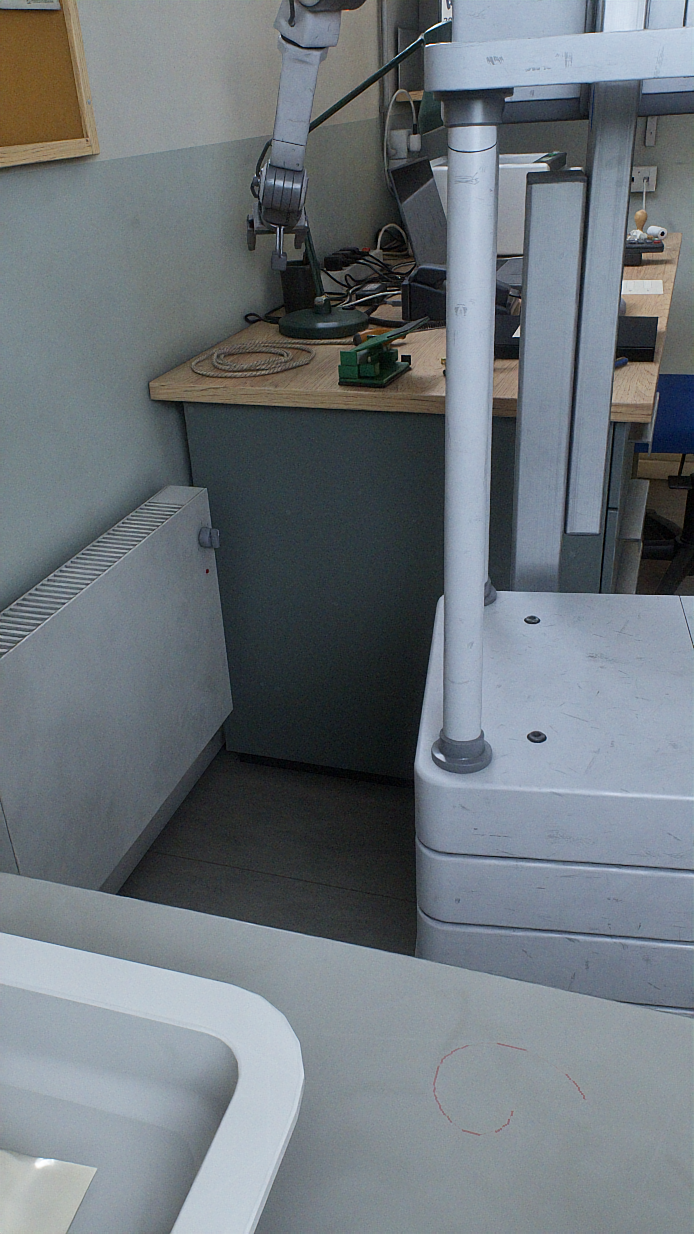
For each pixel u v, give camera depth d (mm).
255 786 1830
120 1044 251
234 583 1698
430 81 619
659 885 835
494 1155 241
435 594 1589
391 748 1760
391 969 291
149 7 1441
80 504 1396
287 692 1773
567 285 990
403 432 1478
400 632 1642
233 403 1508
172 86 1523
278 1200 234
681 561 2309
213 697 1681
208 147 1653
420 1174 237
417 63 2731
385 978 289
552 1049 266
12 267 1205
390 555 1581
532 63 595
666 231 2561
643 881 836
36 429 1282
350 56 2260
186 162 1587
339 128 2239
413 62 2693
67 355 1331
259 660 1759
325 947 300
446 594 784
